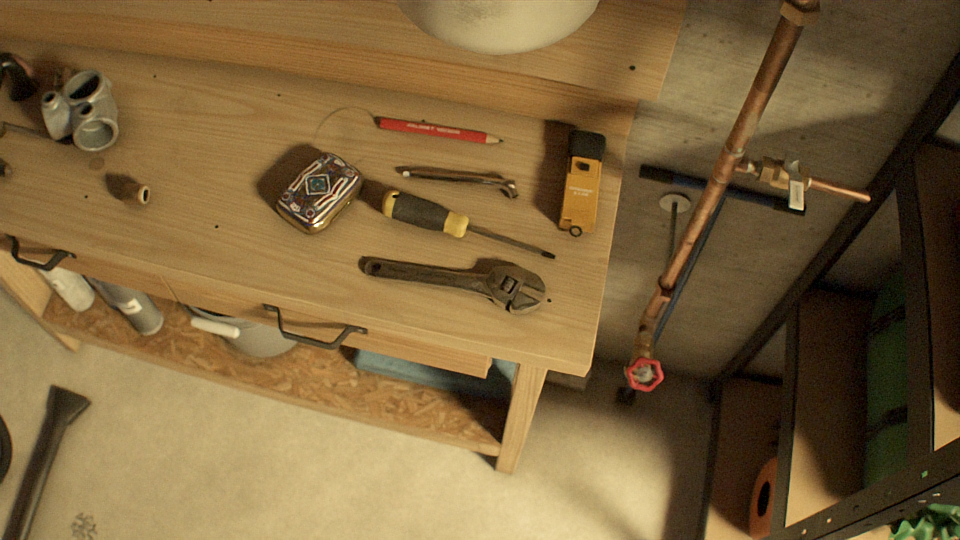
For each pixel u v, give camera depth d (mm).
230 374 1402
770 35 807
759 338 1344
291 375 1407
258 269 884
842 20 755
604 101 949
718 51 851
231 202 929
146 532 1423
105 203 924
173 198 930
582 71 886
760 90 684
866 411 1086
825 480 1031
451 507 1489
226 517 1453
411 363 1386
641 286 1359
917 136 816
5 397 1544
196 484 1484
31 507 1392
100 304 1461
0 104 1010
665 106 955
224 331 1208
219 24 945
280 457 1525
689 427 1586
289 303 880
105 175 946
